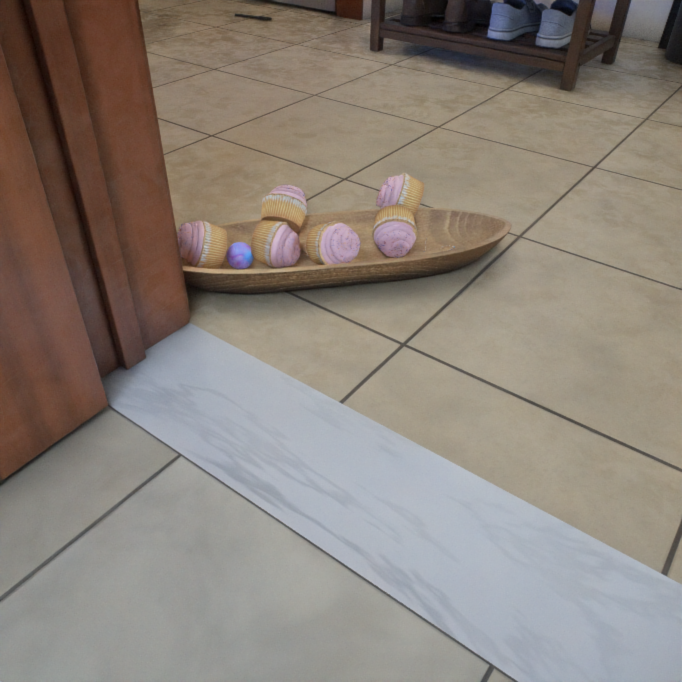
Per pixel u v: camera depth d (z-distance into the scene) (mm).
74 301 563
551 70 1655
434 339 754
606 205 1041
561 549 532
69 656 457
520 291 837
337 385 688
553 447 622
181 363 713
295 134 1270
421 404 667
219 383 688
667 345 752
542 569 517
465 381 696
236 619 480
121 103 580
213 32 1922
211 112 1364
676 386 695
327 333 760
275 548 529
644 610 491
